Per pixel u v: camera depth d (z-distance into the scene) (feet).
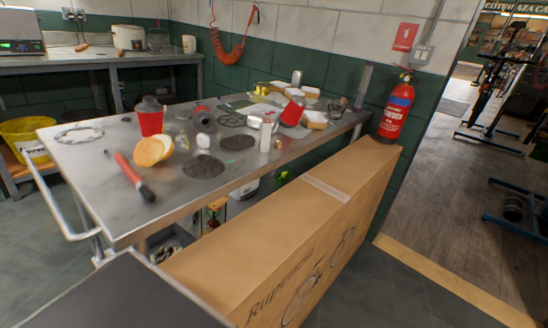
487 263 5.537
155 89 7.548
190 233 4.544
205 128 3.093
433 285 4.901
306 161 6.243
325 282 4.128
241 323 1.970
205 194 2.172
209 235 2.285
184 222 4.757
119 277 1.447
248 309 1.961
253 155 2.849
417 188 7.885
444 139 11.875
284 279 2.353
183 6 7.587
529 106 16.376
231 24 6.527
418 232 6.154
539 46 10.626
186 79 8.654
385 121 4.339
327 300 4.403
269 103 4.564
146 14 7.741
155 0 7.771
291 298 2.848
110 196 2.019
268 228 2.439
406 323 4.207
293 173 6.656
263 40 5.999
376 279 4.877
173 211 1.963
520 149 11.832
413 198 7.387
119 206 1.935
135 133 2.996
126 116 3.390
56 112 7.050
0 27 4.643
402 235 6.003
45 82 6.619
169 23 8.327
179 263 2.007
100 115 6.897
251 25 6.102
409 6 3.940
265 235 2.358
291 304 2.965
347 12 4.573
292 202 2.820
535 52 10.750
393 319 4.241
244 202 5.440
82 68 5.531
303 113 3.841
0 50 4.752
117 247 1.707
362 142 4.481
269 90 4.982
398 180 4.878
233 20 6.433
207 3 6.876
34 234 4.911
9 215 5.242
